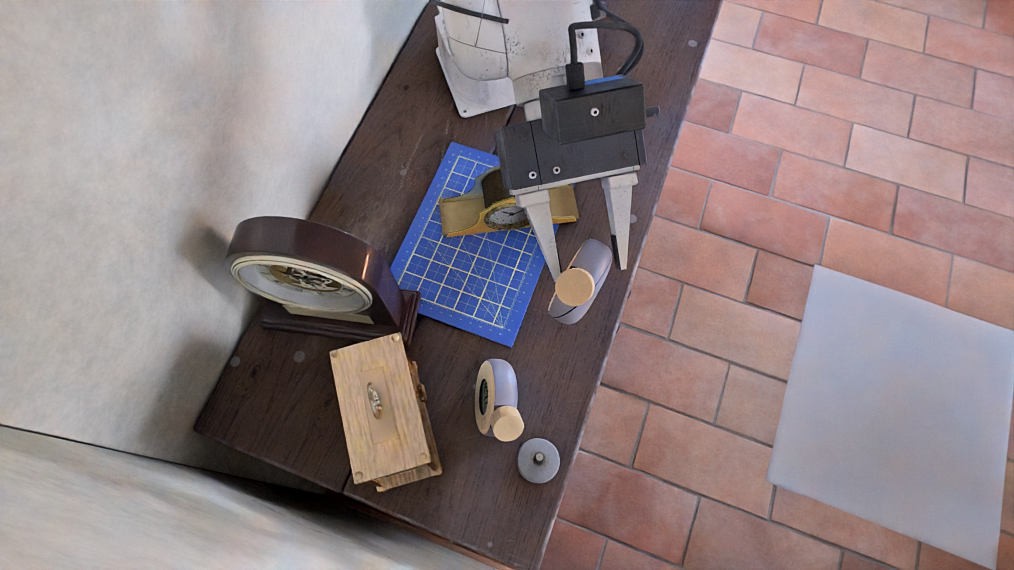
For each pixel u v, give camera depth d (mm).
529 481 683
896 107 1725
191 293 635
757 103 1738
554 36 496
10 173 405
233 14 556
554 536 1326
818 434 1395
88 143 455
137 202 521
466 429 705
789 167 1657
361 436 586
